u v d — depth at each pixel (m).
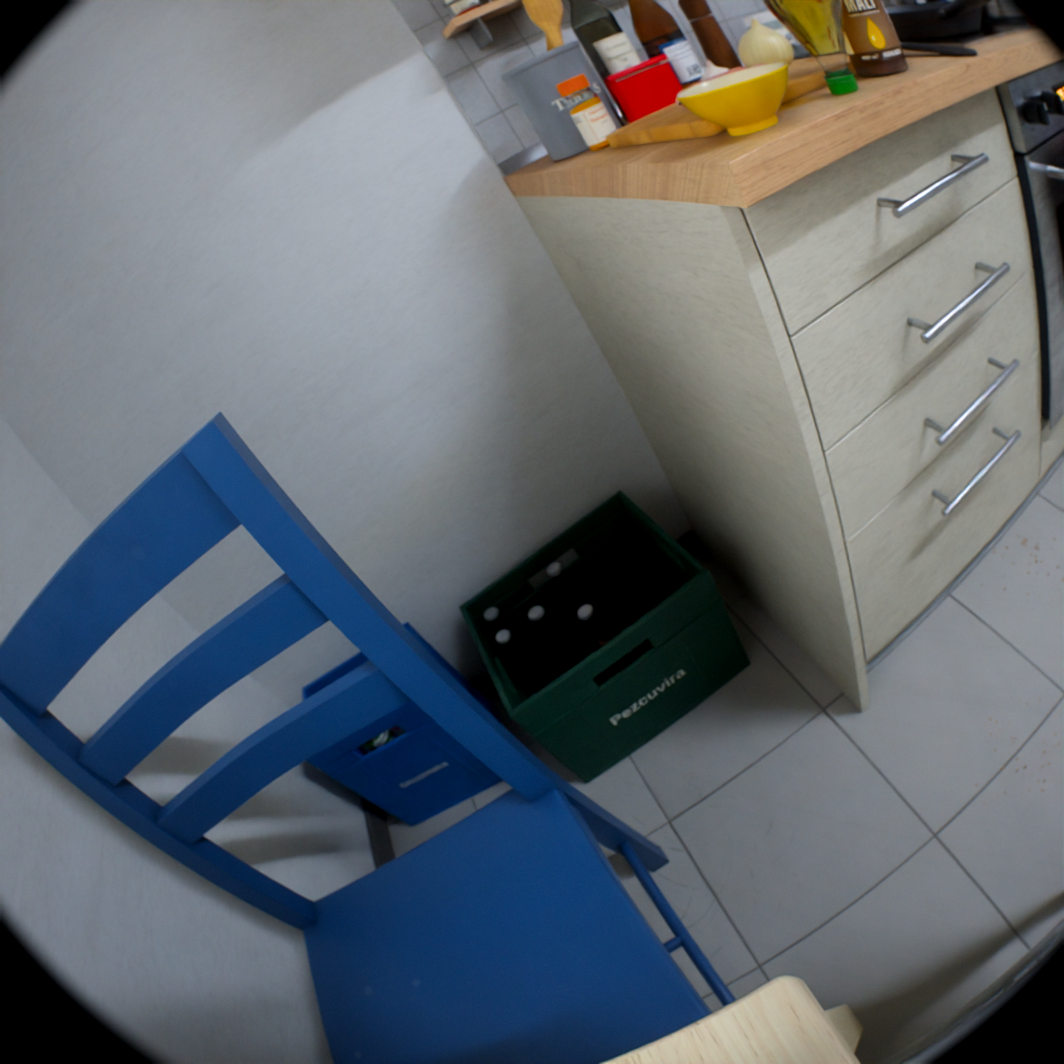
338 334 0.948
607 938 0.466
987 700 0.795
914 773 0.792
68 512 0.864
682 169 0.460
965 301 0.538
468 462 1.127
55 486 0.857
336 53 0.731
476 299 0.999
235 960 0.577
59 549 0.791
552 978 0.452
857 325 0.552
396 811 1.166
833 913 0.696
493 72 0.818
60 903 0.394
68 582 0.410
